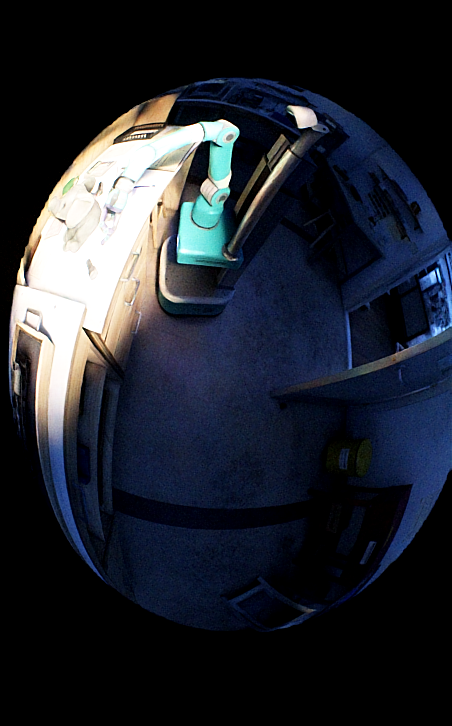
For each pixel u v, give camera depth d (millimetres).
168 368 1207
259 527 1208
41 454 143
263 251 1737
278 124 1250
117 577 308
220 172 553
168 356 1221
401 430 1131
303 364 1654
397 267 1346
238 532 1141
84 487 500
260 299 1601
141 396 1102
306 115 216
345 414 1781
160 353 1203
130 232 495
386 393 1150
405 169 620
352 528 1216
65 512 156
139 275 822
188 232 773
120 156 513
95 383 634
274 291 1682
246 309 1526
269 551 1182
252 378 1431
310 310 1828
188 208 799
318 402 1580
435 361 494
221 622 674
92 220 378
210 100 920
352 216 1325
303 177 528
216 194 650
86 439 567
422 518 352
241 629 600
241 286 1551
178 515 1021
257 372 1457
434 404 822
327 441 1617
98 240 443
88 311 408
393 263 1411
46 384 205
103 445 849
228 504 1169
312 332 1778
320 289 1972
